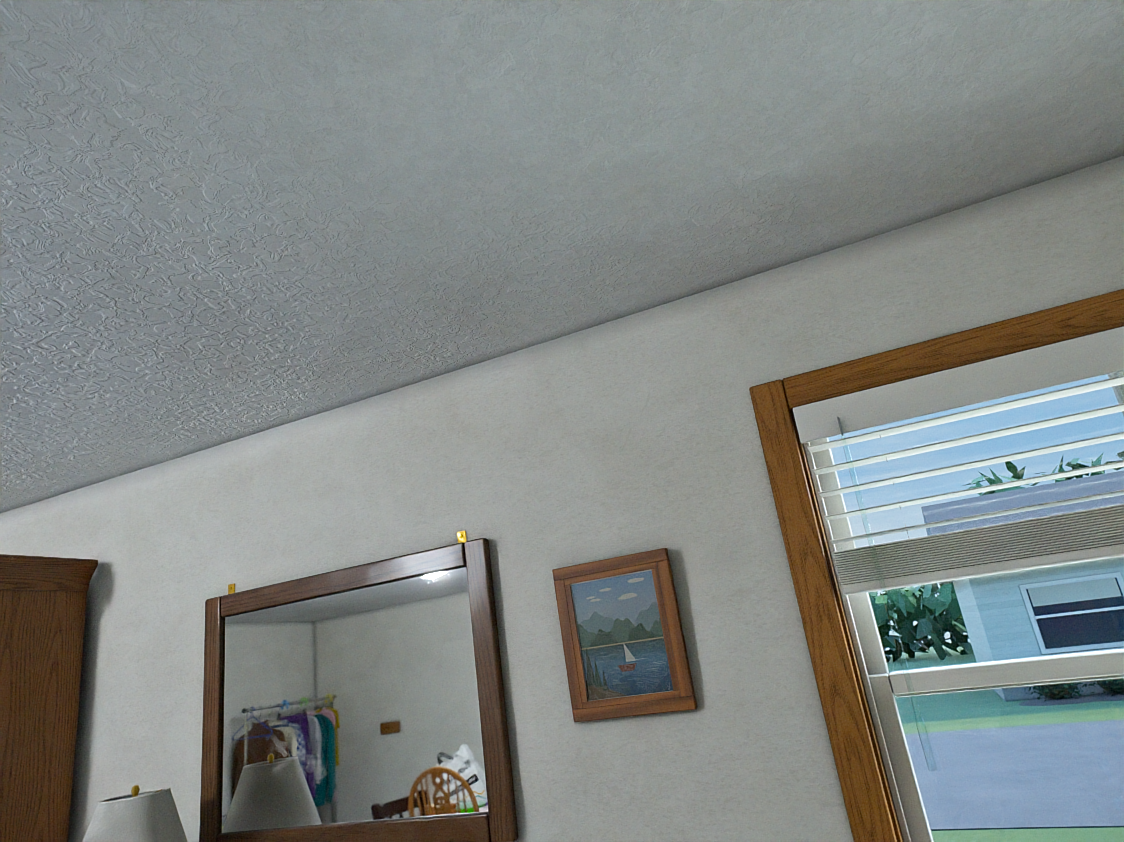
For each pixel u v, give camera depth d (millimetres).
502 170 1115
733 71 989
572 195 1198
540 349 1725
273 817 1725
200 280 1291
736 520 1451
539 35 890
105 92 891
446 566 1670
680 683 1408
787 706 1342
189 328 1445
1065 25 1002
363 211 1165
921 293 1404
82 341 1440
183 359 1565
